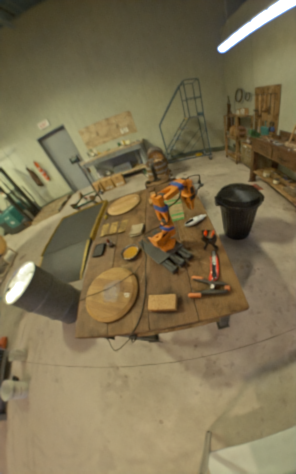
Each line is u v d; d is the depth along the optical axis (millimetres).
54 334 1275
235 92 2300
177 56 1783
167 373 979
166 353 1085
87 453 512
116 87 2116
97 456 506
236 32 713
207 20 1107
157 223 877
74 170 3575
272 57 1046
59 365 1049
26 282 894
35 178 3080
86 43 1108
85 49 1210
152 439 638
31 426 581
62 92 1794
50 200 3912
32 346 1183
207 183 2680
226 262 634
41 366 1031
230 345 1054
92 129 2747
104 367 1039
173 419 740
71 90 1839
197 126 3308
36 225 3329
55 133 2566
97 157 2899
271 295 1245
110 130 2910
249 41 1090
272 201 2067
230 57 1687
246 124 2607
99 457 502
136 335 865
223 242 1720
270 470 312
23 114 1768
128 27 1057
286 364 870
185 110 2908
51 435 567
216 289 567
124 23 964
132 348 1138
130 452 559
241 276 1420
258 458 382
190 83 2283
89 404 817
